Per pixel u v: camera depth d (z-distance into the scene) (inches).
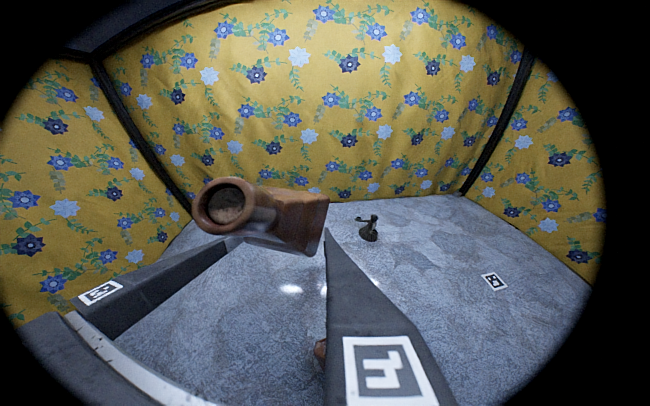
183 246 21.71
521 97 9.12
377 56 10.63
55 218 8.30
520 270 9.55
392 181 23.17
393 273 13.66
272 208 2.14
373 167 21.54
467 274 11.38
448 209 20.80
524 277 8.82
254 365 8.23
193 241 22.55
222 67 11.81
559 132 6.76
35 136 5.79
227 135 18.09
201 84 12.99
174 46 9.21
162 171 21.16
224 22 8.01
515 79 8.16
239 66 11.74
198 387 6.60
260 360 8.56
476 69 9.14
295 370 7.78
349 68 11.92
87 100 9.34
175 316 11.92
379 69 11.68
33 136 5.64
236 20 8.00
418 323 9.11
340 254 2.85
